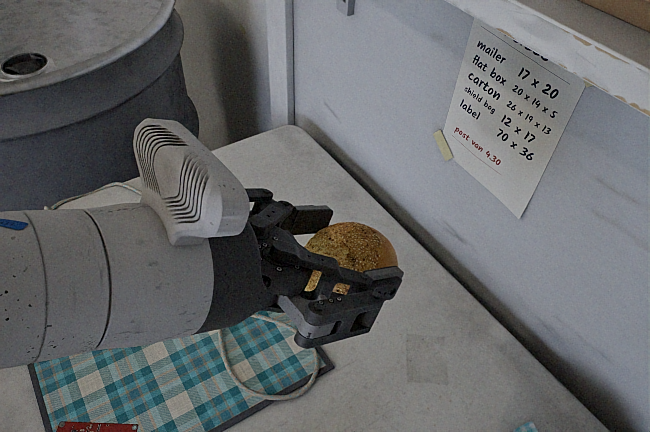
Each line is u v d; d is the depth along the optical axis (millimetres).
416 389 631
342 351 662
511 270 693
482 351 669
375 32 743
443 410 614
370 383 634
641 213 506
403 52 709
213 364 639
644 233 511
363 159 901
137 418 591
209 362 641
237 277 286
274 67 1013
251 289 294
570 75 513
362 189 867
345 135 922
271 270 315
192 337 663
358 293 325
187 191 249
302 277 322
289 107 1039
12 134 858
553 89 534
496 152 633
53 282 225
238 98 1462
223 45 1407
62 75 843
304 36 911
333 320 301
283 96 1029
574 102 520
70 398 604
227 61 1426
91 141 953
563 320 648
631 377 592
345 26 798
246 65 1328
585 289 600
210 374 630
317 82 934
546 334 683
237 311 295
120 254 247
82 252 237
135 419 590
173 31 1072
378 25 731
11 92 817
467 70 622
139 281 250
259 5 1145
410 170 798
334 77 880
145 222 263
